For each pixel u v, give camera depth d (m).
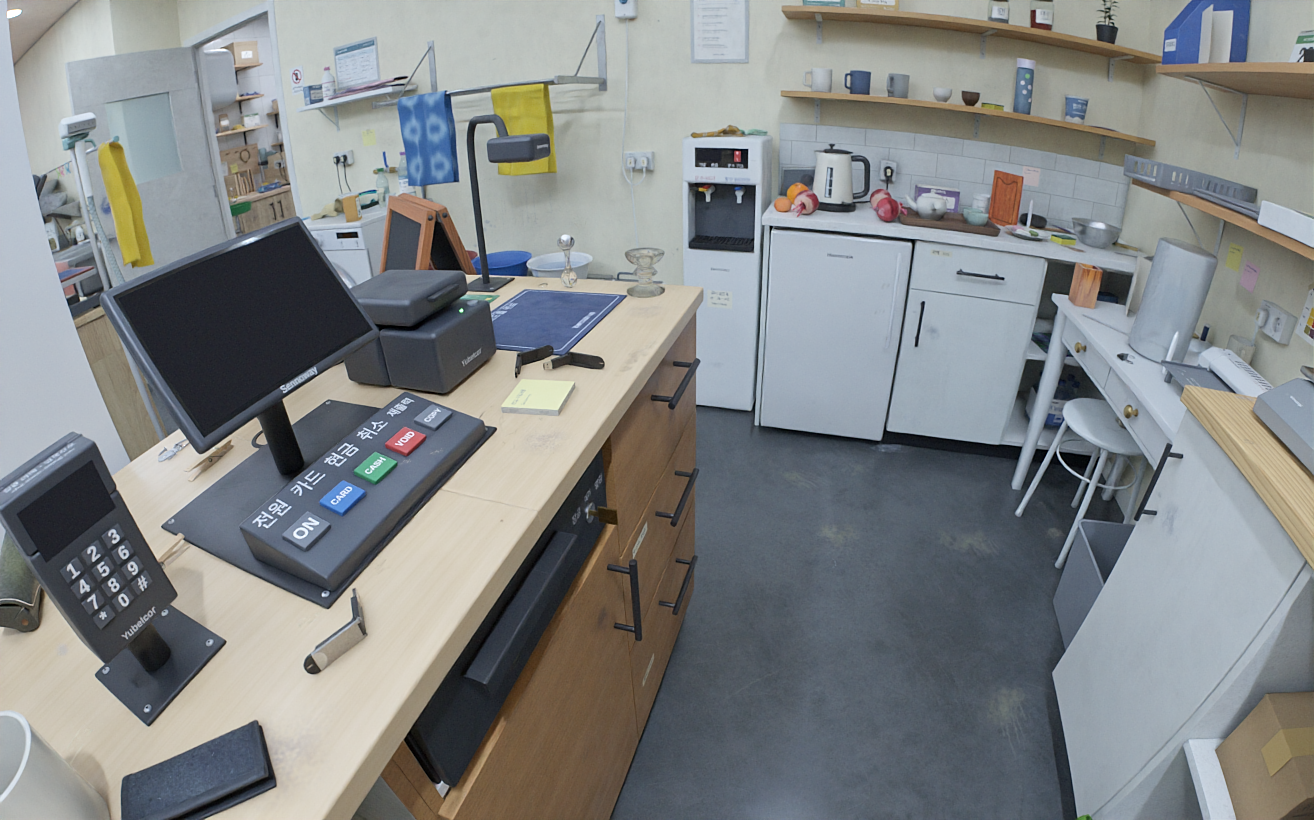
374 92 2.391
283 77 2.676
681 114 2.299
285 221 0.566
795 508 1.935
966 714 1.204
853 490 2.008
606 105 2.361
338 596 0.436
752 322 2.285
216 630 0.392
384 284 0.762
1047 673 1.267
